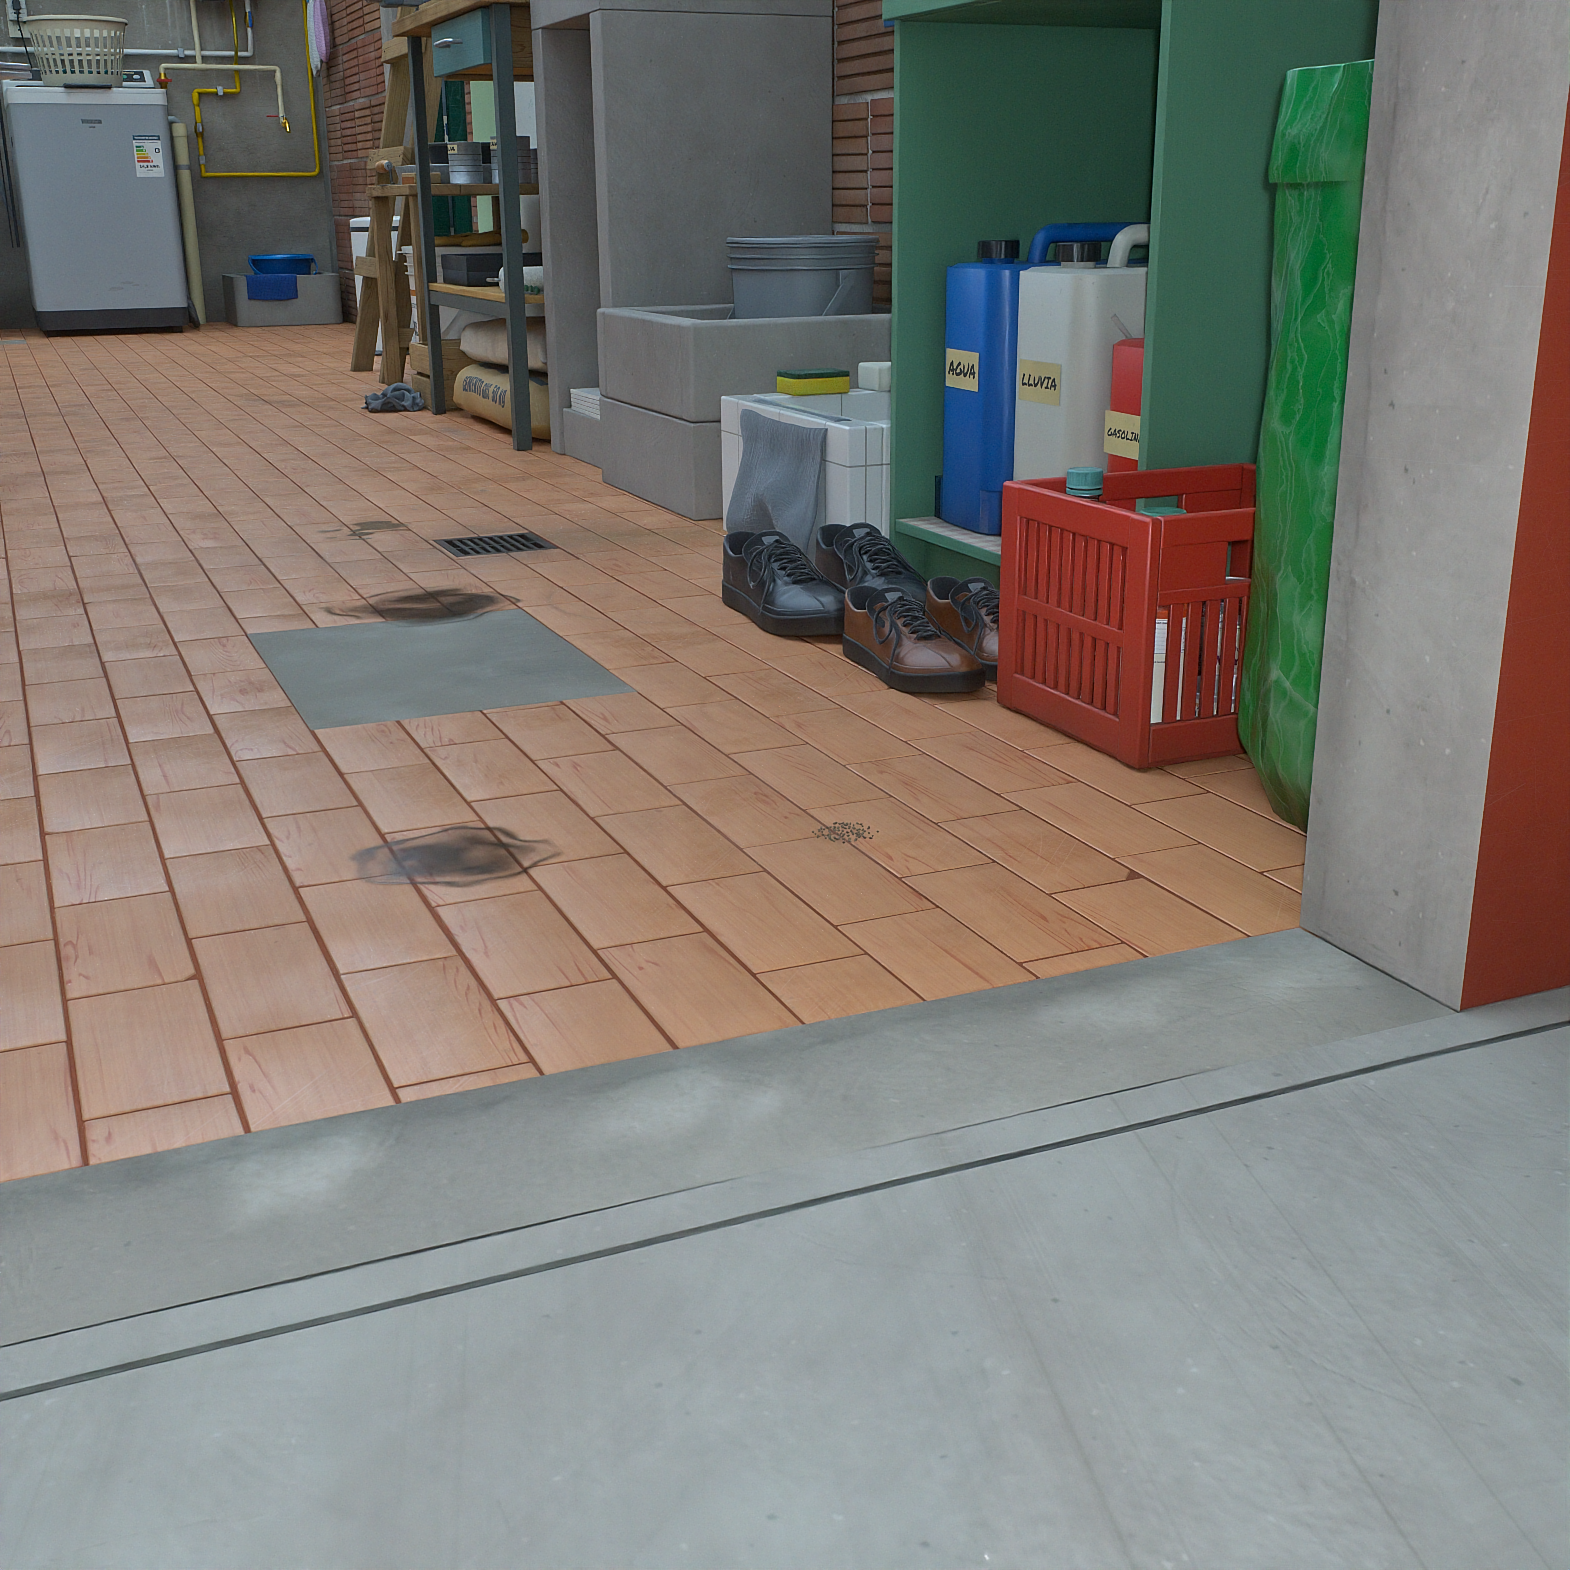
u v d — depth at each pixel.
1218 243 1.740
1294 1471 0.704
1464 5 0.989
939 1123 0.971
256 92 7.574
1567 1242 0.856
